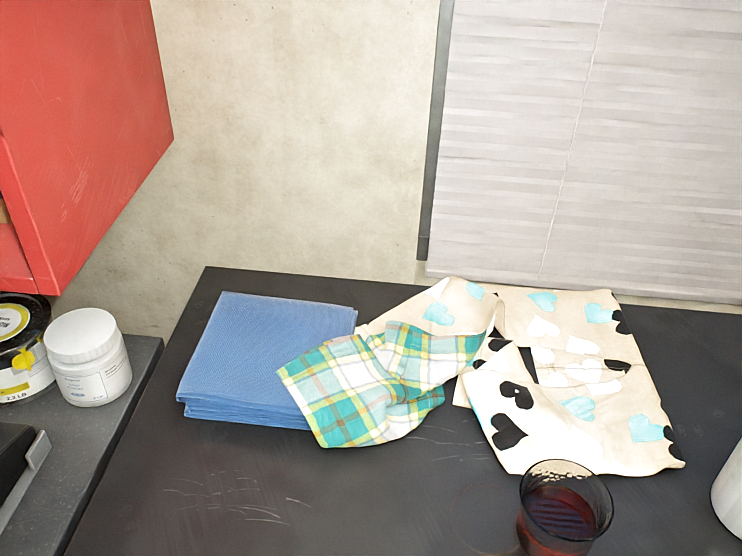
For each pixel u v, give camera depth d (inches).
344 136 30.87
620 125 30.32
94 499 24.53
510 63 29.03
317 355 28.23
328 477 25.60
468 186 33.04
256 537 23.58
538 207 33.41
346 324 30.14
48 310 34.84
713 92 29.01
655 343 32.07
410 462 26.27
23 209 20.43
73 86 22.33
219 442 26.71
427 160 34.31
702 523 24.60
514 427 27.11
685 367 30.87
